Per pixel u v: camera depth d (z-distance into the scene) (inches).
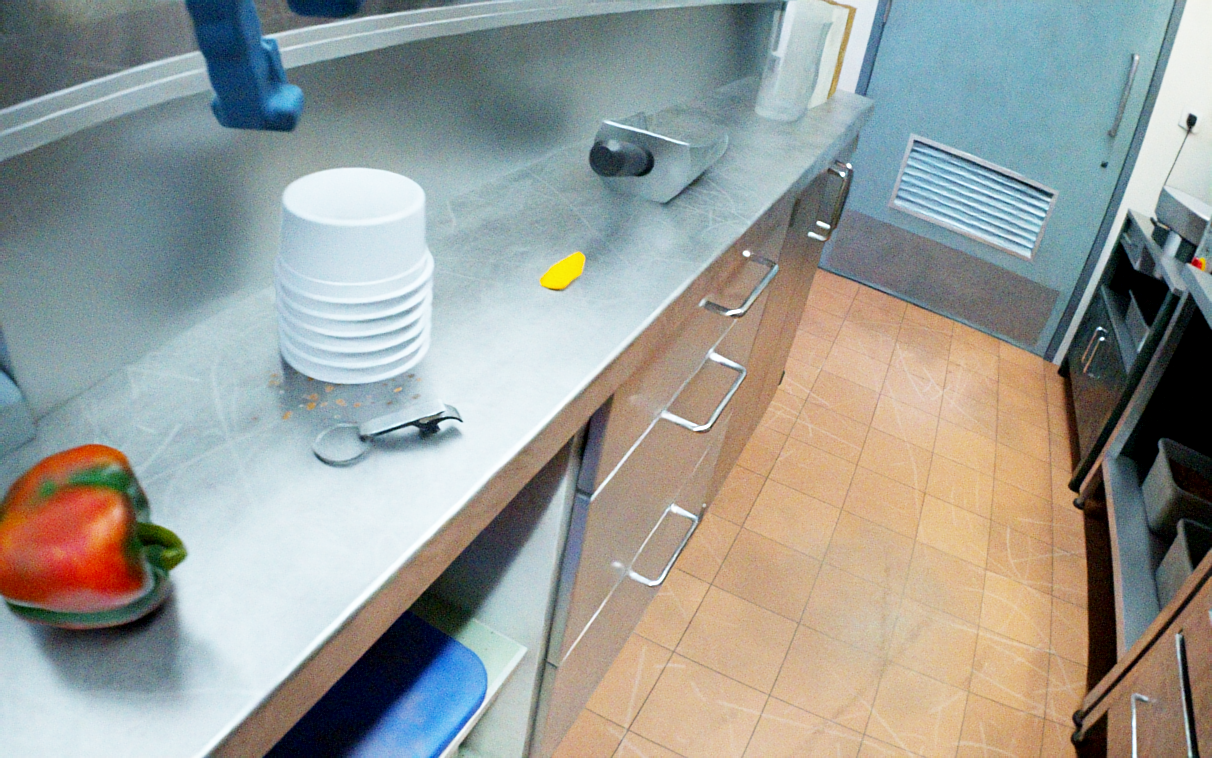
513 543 28.80
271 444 15.17
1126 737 39.10
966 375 96.23
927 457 79.21
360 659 28.03
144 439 14.38
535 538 28.06
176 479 13.70
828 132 46.12
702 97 47.67
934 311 110.57
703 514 57.42
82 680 9.38
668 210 29.68
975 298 106.55
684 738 47.50
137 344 16.38
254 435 15.29
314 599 12.19
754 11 51.93
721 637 55.48
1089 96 86.13
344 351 16.80
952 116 97.05
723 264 28.10
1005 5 86.53
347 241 15.61
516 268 23.54
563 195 29.22
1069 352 99.21
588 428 25.43
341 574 12.79
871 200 107.98
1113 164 88.28
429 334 19.51
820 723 49.65
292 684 10.95
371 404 16.91
